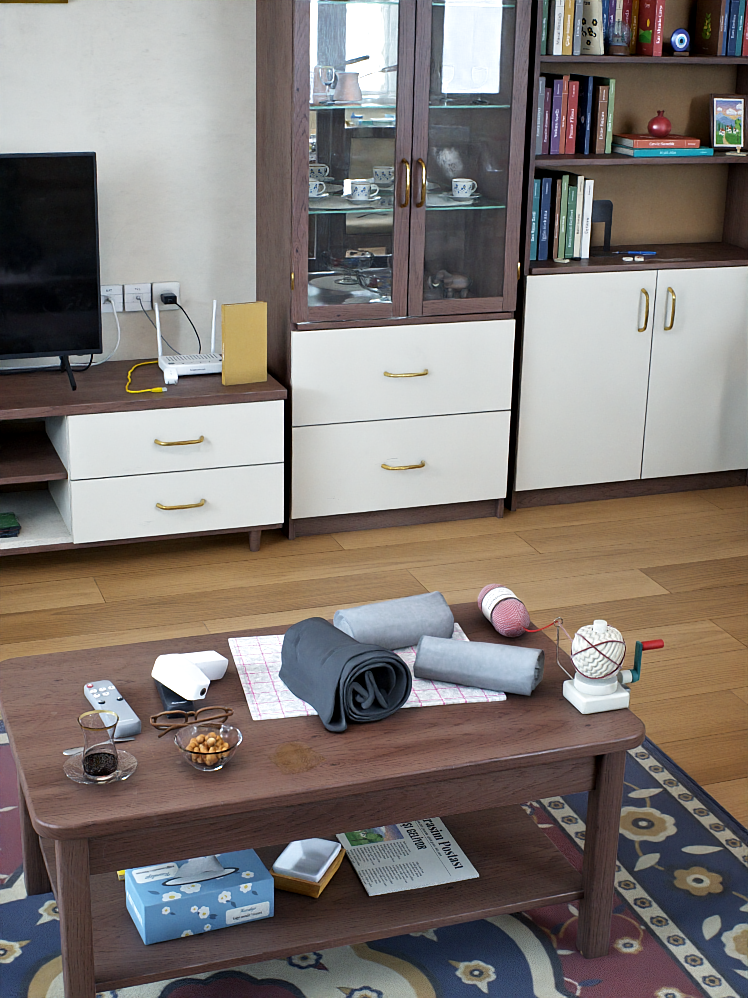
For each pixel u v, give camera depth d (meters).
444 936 2.699
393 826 2.799
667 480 5.054
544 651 2.782
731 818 3.099
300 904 2.565
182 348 4.664
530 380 4.715
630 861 2.942
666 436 4.951
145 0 4.301
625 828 3.057
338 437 4.498
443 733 2.473
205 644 2.777
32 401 4.107
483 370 4.592
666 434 4.949
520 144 4.402
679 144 4.730
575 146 4.739
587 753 2.455
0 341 4.194
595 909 2.611
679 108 4.954
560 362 4.731
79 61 4.293
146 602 4.099
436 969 2.607
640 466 4.953
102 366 4.483
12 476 4.133
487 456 4.690
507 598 2.844
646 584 4.304
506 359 4.607
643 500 4.996
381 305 4.413
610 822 2.561
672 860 2.948
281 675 2.621
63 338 4.252
